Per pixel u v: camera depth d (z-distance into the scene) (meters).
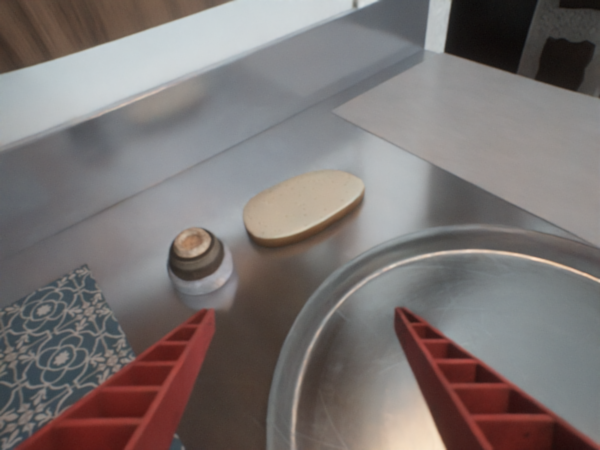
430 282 0.344
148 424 0.093
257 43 0.489
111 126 0.415
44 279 0.390
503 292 0.331
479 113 0.522
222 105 0.484
